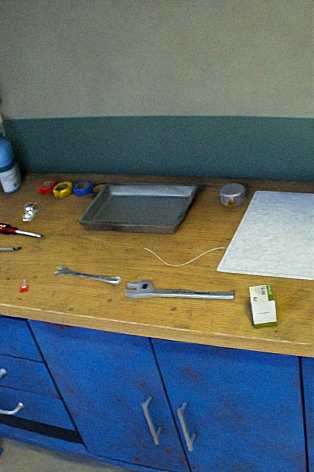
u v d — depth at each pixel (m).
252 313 1.315
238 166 1.746
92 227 1.617
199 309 1.341
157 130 1.741
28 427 2.199
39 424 2.209
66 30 1.611
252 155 1.713
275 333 1.261
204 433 1.594
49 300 1.414
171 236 1.570
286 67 1.529
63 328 1.482
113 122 1.761
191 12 1.498
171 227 1.545
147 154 1.800
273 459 1.589
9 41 1.673
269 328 1.274
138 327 1.331
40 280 1.479
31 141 1.879
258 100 1.606
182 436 1.631
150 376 1.502
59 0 1.557
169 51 1.581
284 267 1.422
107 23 1.570
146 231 1.584
